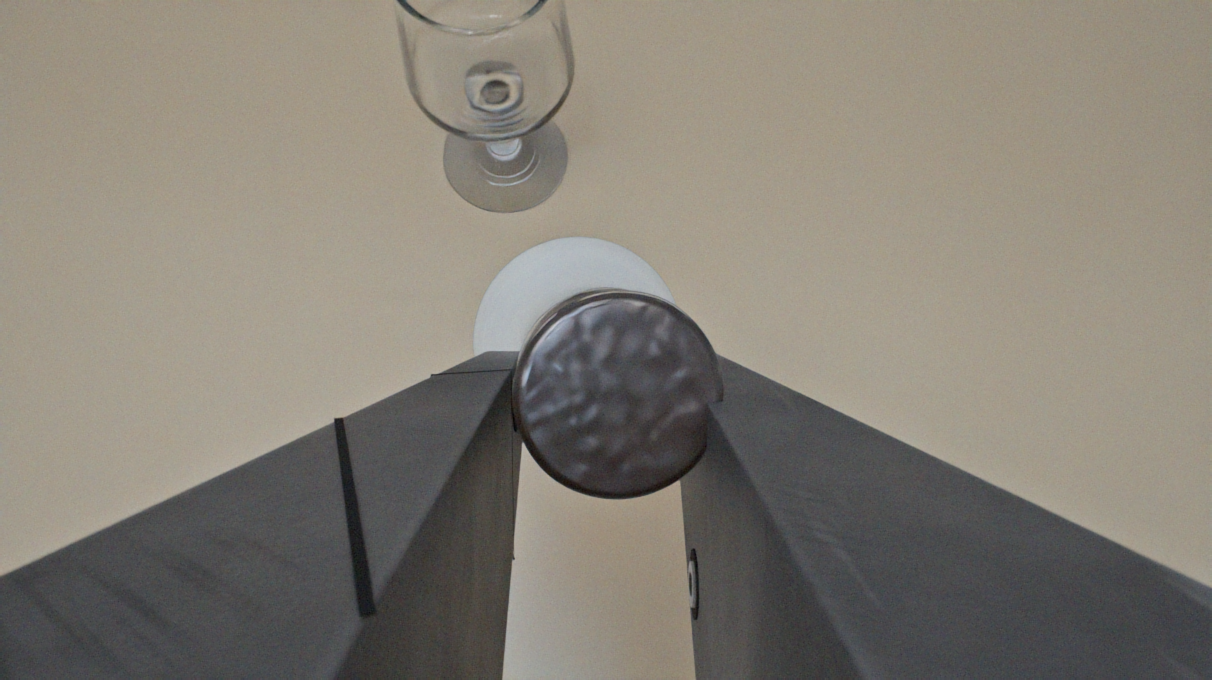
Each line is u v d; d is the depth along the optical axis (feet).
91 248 1.252
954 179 1.385
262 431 1.197
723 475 0.247
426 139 1.338
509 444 0.337
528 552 1.178
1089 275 1.355
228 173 1.299
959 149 1.401
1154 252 1.374
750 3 1.450
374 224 1.293
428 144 1.336
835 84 1.418
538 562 1.175
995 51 1.458
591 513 1.198
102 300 1.232
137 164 1.293
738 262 1.318
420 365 1.239
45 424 1.179
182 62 1.345
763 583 0.186
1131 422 1.292
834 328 1.300
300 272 1.265
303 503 0.183
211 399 1.205
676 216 1.332
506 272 0.464
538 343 0.274
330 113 1.339
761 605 0.188
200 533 0.165
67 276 1.238
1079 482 1.260
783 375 1.274
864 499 0.188
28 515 1.145
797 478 0.203
